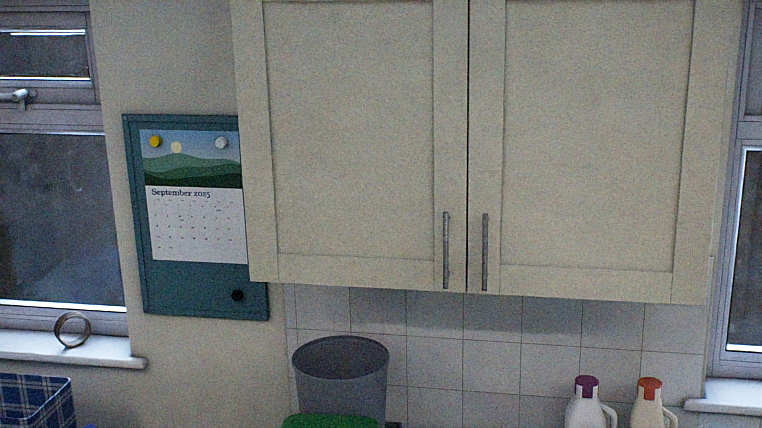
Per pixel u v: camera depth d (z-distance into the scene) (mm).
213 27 2255
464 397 2431
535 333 2334
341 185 1985
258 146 1986
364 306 2404
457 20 1820
